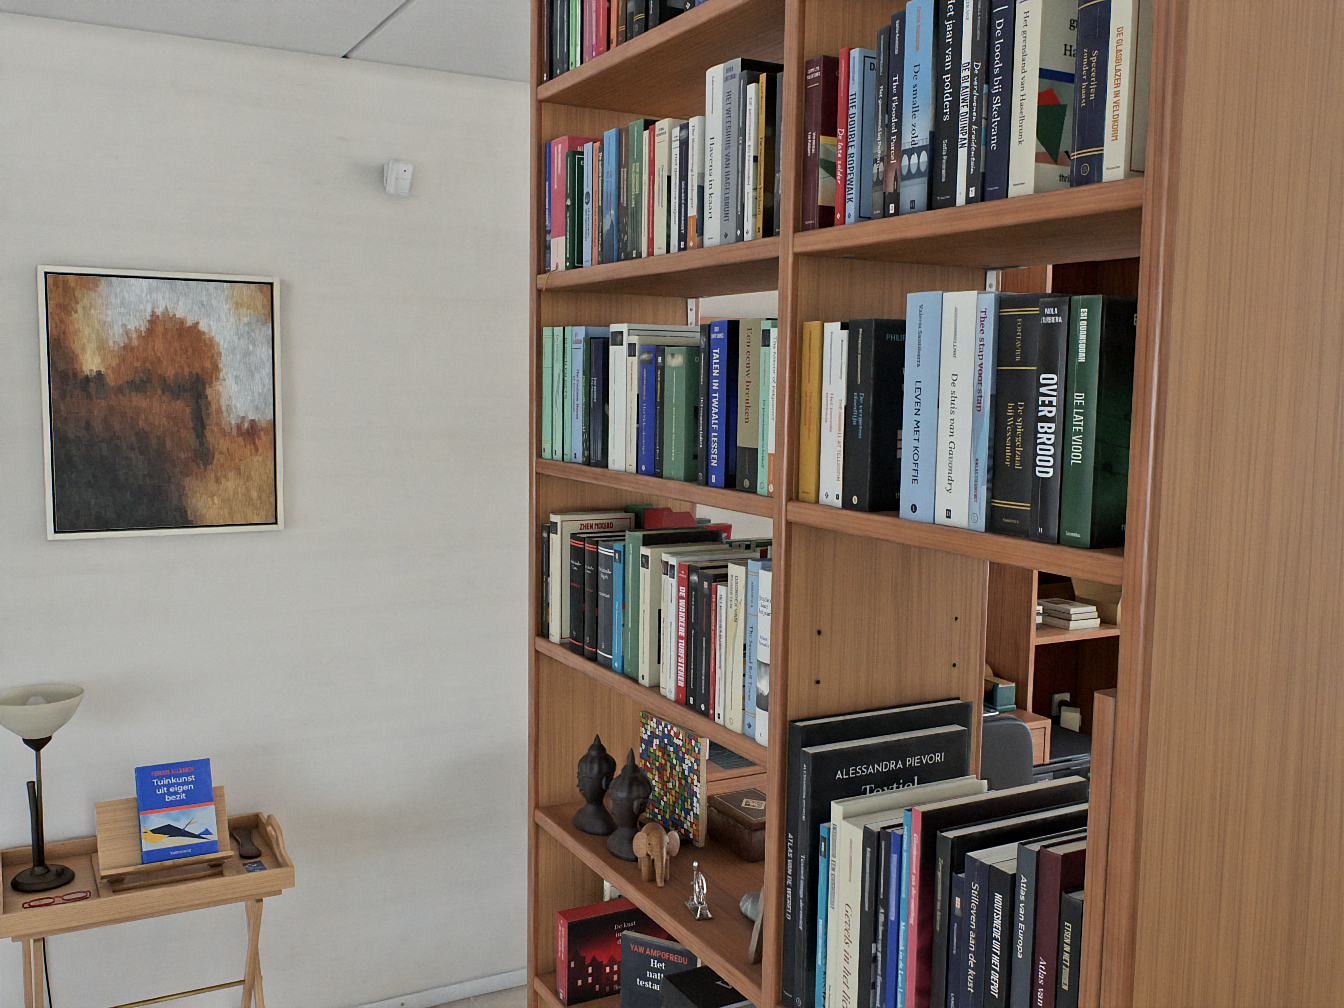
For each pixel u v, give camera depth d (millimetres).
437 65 3333
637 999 2067
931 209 1317
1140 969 1108
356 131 3305
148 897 2824
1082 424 1134
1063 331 1151
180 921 3290
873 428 1417
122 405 3062
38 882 2909
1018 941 1233
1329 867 1228
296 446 3312
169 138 3091
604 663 2060
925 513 1330
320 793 3434
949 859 1323
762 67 1640
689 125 1740
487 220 3500
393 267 3388
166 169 3095
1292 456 1138
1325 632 1187
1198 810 1124
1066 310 1147
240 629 3289
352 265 3335
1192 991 1146
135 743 3193
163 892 2838
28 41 2927
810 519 1503
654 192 1844
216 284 3137
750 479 1643
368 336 3374
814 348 1504
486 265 3512
